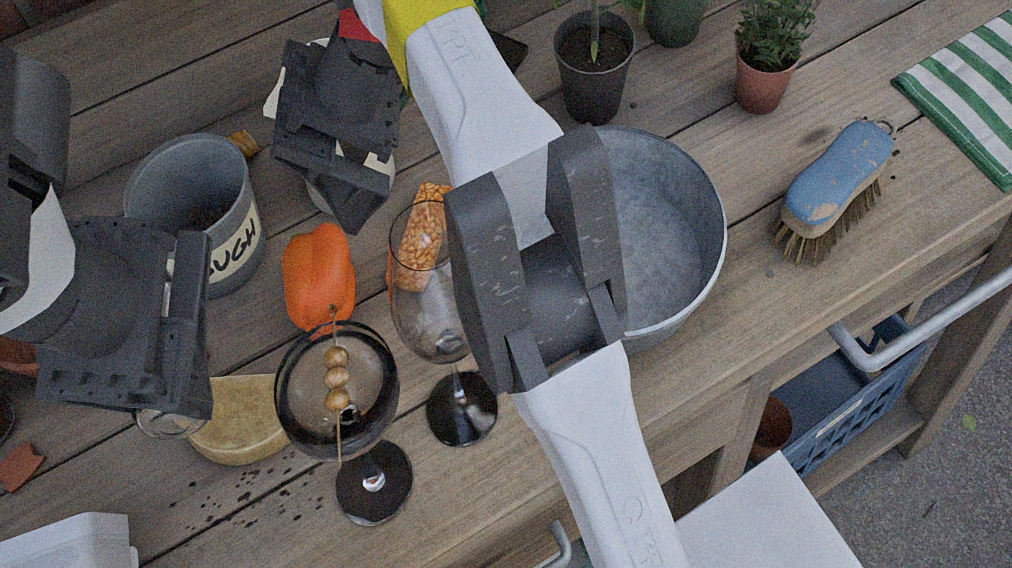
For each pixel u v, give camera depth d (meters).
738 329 0.814
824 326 0.840
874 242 0.854
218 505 0.760
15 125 0.424
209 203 0.927
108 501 0.770
